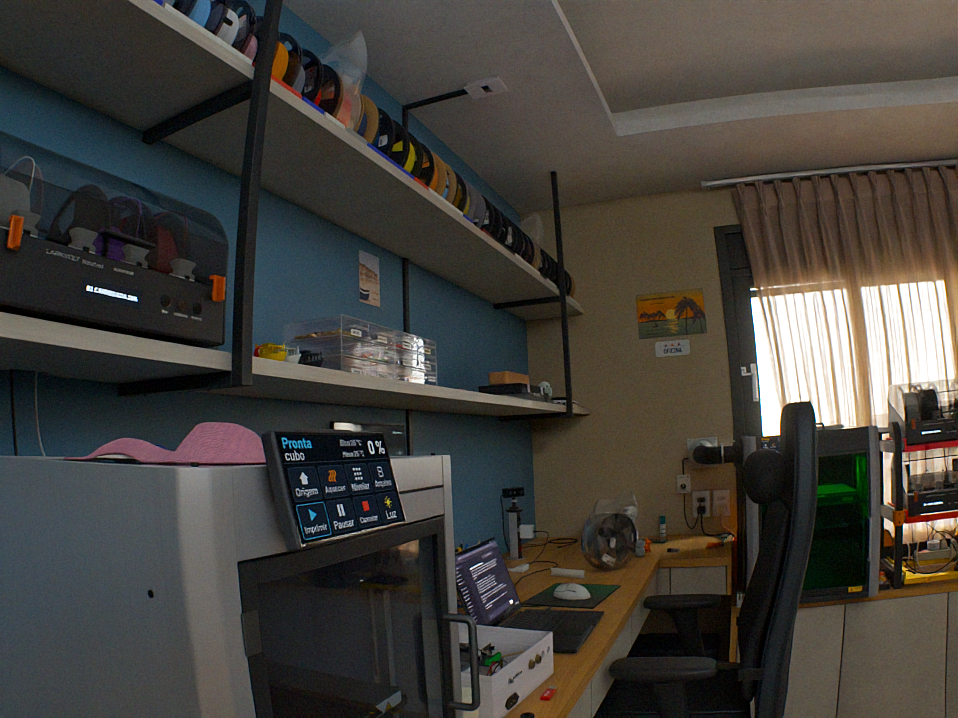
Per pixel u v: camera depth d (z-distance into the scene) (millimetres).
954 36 1690
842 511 2268
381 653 710
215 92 917
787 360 2490
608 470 2825
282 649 767
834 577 1934
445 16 1537
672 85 2238
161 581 359
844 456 2271
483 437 2424
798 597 1232
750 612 1351
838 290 2414
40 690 420
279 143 1130
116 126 942
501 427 2615
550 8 1513
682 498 2682
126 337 665
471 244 1840
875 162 2388
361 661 719
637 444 2788
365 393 1271
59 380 827
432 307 2111
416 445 1920
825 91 2138
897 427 1921
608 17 1818
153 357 704
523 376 2336
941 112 1879
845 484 2126
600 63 2100
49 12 635
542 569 2144
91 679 389
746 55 1986
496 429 2560
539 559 2338
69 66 755
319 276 1527
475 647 624
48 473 426
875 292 2346
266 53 894
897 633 1777
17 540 445
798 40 1850
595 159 2501
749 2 1674
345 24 1534
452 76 1850
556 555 2402
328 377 1052
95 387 895
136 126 977
